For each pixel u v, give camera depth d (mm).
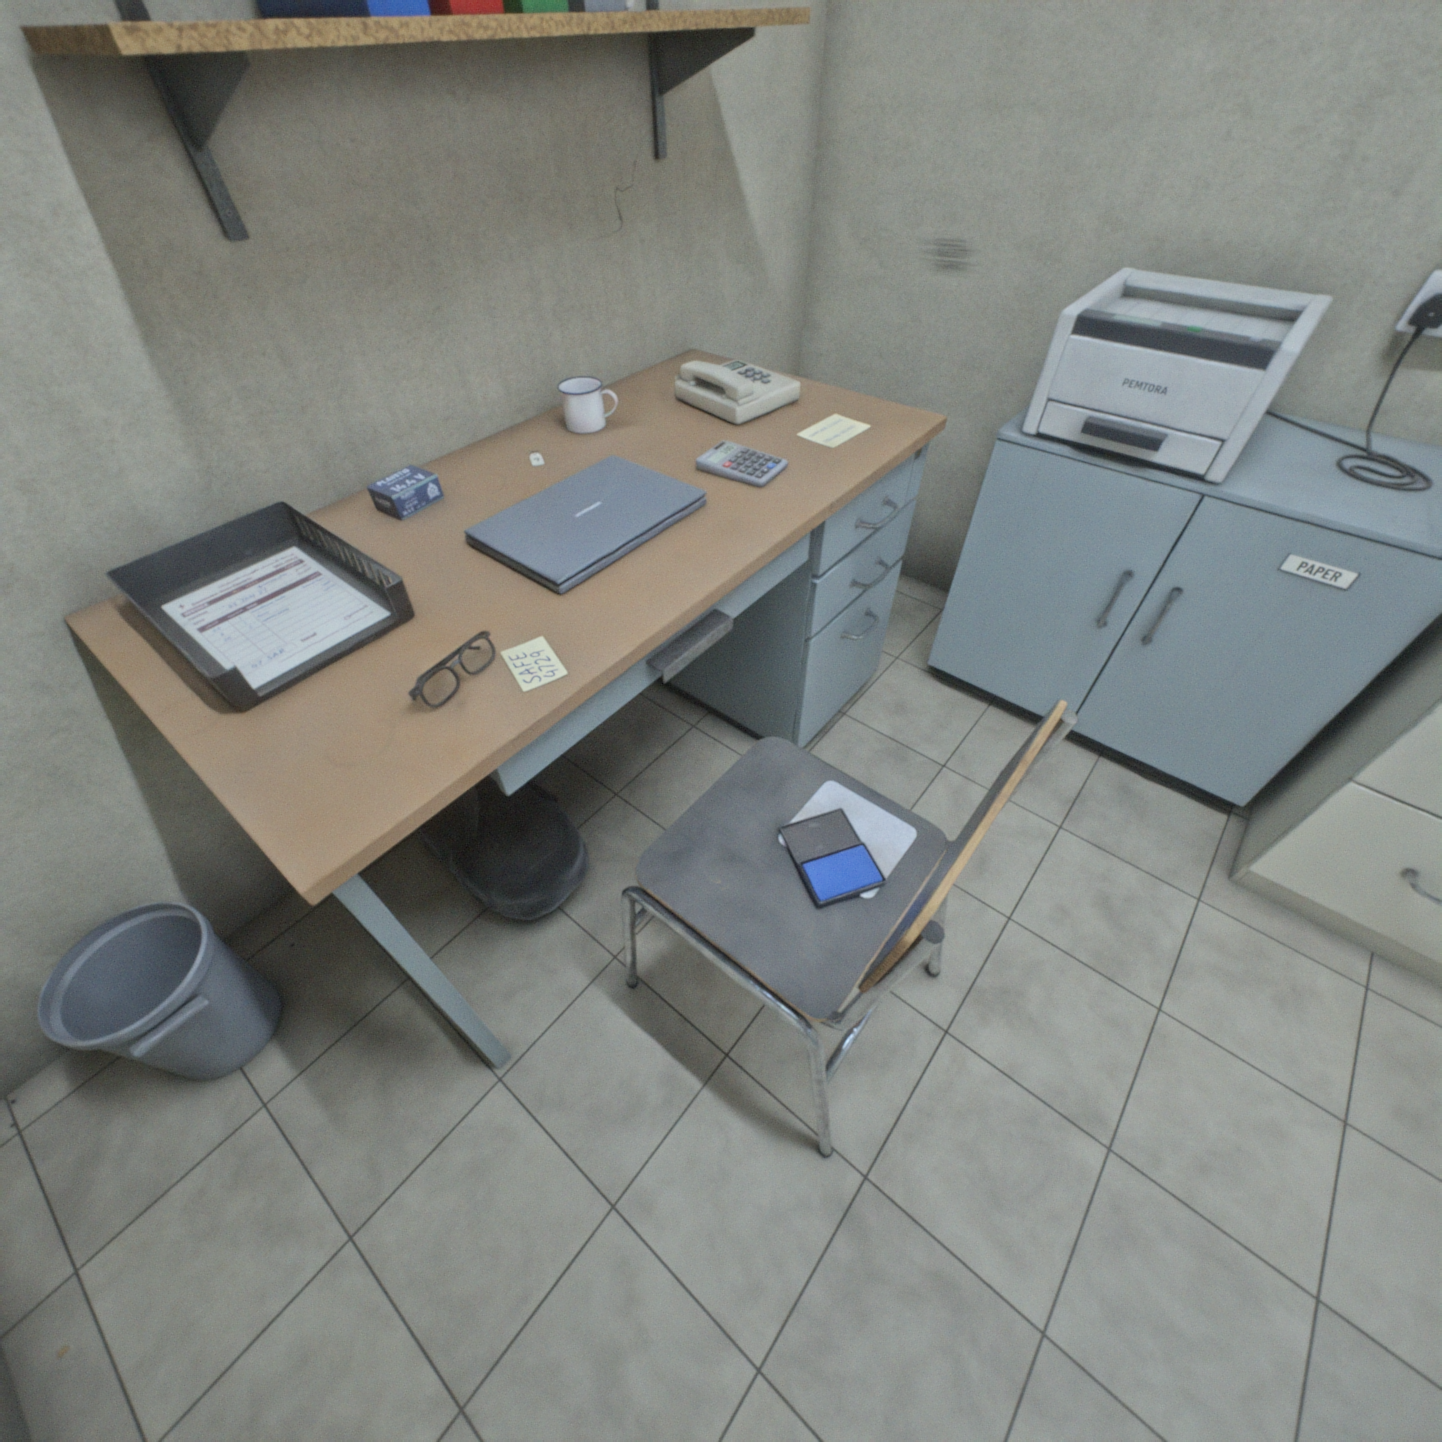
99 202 788
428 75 977
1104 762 1672
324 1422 911
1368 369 1272
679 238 1463
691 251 1506
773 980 859
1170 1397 911
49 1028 1004
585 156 1214
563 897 1353
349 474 1153
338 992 1314
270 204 907
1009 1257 1015
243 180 875
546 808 1336
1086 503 1329
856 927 906
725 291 1647
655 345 1553
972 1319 968
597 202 1274
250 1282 1014
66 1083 1211
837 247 1764
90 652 985
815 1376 931
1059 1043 1222
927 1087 1177
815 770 1095
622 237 1352
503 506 1126
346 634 889
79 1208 1083
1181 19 1171
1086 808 1577
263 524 1017
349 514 1118
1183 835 1521
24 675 938
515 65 1058
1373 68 1075
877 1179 1086
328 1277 1016
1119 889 1432
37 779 1008
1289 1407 903
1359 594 1134
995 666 1701
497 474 1206
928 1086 1178
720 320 1681
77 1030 1041
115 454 903
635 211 1347
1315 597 1176
